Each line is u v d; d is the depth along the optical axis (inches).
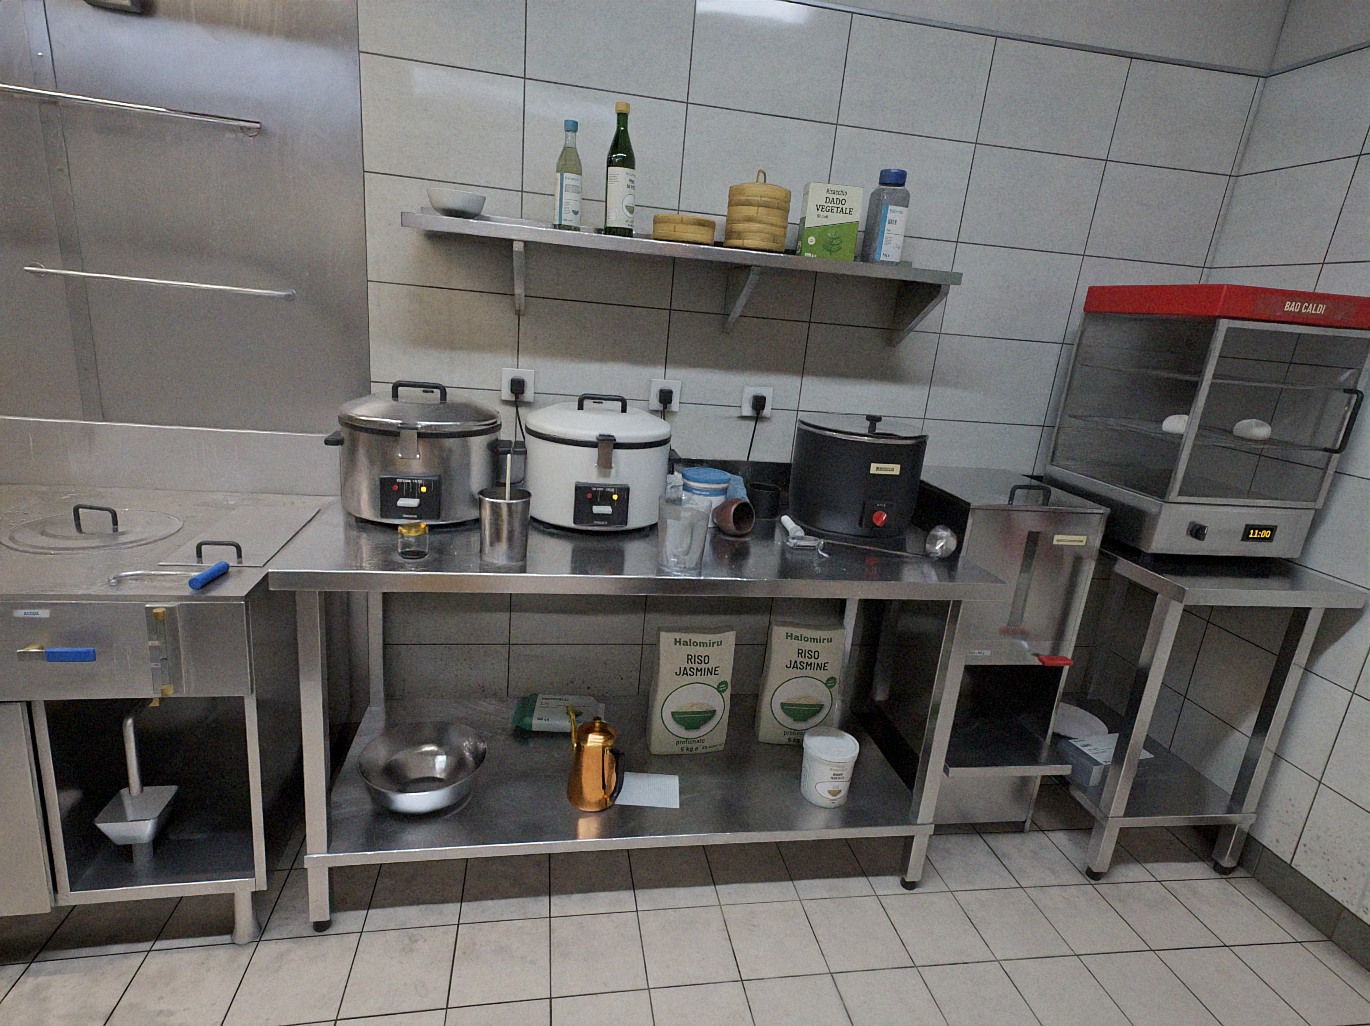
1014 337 86.91
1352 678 72.28
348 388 75.75
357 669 84.35
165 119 66.94
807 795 73.21
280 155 69.13
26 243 67.81
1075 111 80.74
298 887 67.84
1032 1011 62.60
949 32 76.26
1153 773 84.02
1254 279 83.32
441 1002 58.37
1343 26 76.14
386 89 69.11
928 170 79.76
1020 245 83.88
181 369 72.69
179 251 69.91
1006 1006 62.69
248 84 67.24
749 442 84.86
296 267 71.89
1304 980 68.76
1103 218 84.69
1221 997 65.95
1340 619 73.42
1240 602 67.88
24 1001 56.33
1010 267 84.39
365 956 61.66
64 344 70.48
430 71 69.31
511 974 61.14
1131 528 73.97
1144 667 71.90
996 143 80.23
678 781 74.37
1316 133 77.81
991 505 71.35
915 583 61.49
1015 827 84.92
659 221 69.07
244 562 57.54
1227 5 80.59
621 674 90.41
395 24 67.86
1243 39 81.91
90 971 58.85
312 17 66.68
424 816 66.48
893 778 78.23
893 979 64.03
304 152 69.38
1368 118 73.24
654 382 80.24
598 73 71.72
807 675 79.82
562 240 64.66
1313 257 77.36
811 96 75.63
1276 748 79.04
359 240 72.16
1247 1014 64.62
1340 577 73.54
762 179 77.04
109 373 71.76
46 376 70.97
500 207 73.48
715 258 67.34
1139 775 82.67
